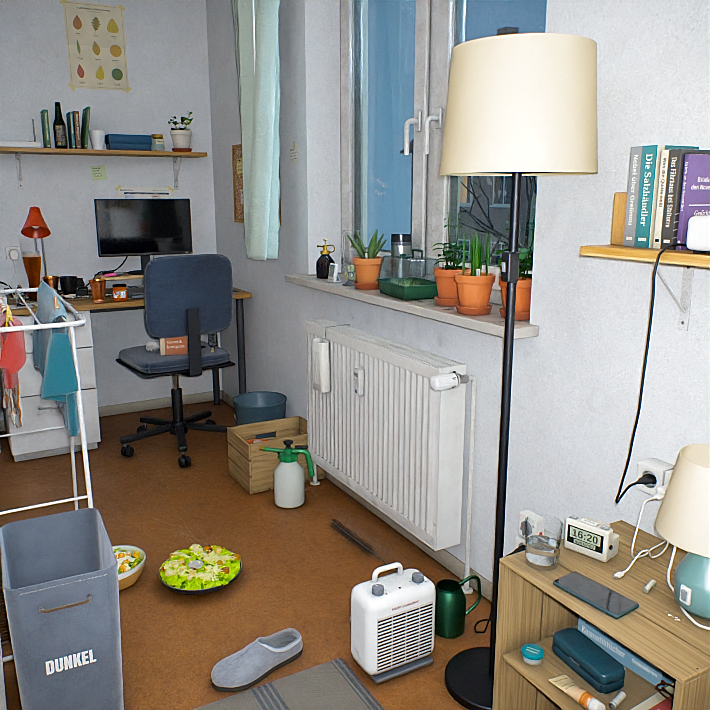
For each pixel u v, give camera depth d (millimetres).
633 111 1579
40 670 1582
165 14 3833
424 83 2477
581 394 1804
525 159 1401
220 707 1754
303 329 3249
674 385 1562
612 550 1519
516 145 1400
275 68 2936
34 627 1554
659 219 1399
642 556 1529
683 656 1202
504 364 1657
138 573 2313
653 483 1578
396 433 2379
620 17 1582
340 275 3091
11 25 3499
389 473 2443
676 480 1294
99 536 1897
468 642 2015
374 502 2558
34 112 3619
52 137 3681
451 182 2446
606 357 1720
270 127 2965
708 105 1423
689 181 1346
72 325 1861
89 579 1587
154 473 3240
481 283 2038
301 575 2371
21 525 1841
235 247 3925
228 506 2896
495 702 1595
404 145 2518
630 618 1310
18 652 1557
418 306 2237
